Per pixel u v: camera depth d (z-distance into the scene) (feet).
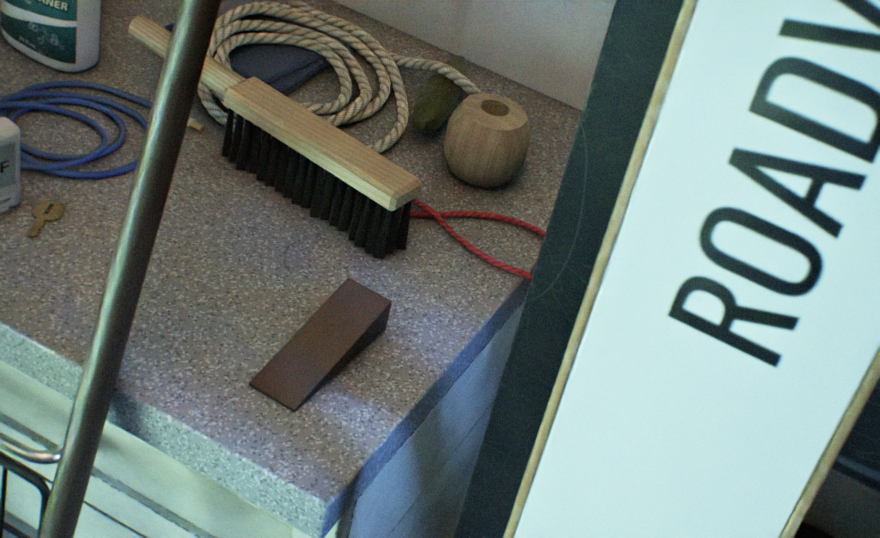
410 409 3.286
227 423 3.124
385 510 3.504
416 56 4.664
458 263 3.782
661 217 1.357
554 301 2.339
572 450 1.568
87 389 3.074
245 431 3.115
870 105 1.198
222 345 3.327
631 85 2.064
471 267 3.779
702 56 1.251
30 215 3.573
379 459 3.215
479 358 3.724
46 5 4.007
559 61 4.552
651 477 1.531
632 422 1.505
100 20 4.142
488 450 2.593
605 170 2.160
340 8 4.829
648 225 1.369
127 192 3.735
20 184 3.668
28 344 3.224
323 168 3.715
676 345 1.425
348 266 3.672
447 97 4.263
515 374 2.464
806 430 1.400
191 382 3.205
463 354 3.527
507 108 4.053
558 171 4.265
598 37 4.439
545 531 1.655
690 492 1.515
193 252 3.587
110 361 3.048
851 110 1.208
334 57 4.399
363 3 4.815
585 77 4.535
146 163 2.872
